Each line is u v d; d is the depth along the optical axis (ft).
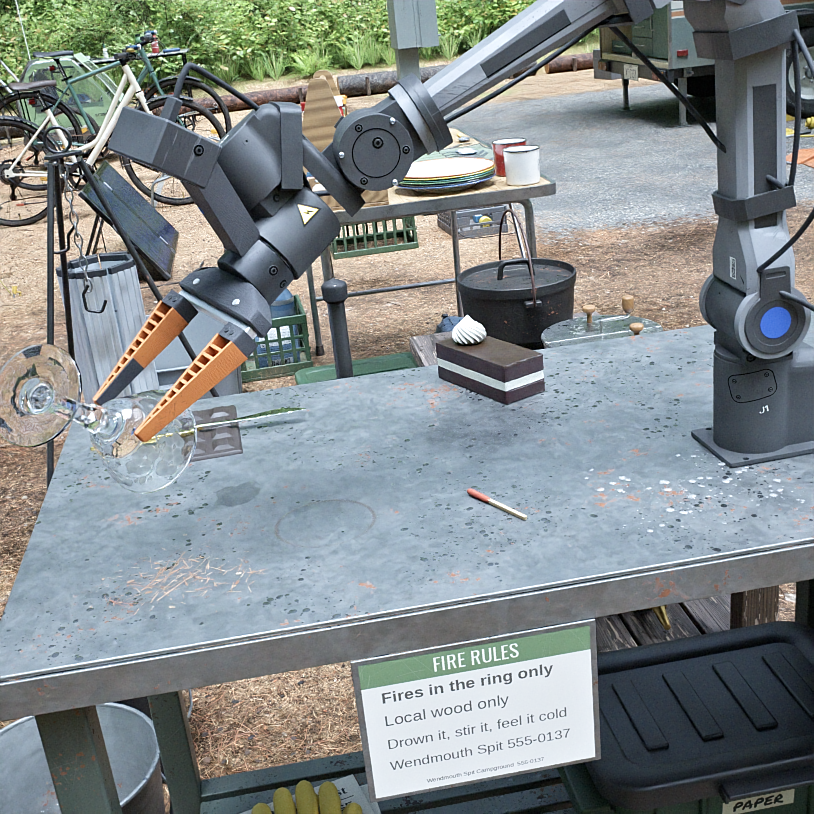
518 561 2.655
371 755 2.621
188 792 4.332
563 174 21.326
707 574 2.598
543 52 2.612
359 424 3.586
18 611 2.669
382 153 2.599
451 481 3.112
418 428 3.503
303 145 2.600
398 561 2.714
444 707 2.605
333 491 3.129
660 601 2.604
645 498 2.895
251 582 2.689
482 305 6.879
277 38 45.542
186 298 2.733
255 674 2.499
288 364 11.702
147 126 2.345
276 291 2.657
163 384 9.265
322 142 9.507
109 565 2.845
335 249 16.501
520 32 2.578
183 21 43.124
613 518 2.810
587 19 2.591
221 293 2.624
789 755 3.573
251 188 2.586
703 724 3.773
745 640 4.196
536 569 2.611
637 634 5.665
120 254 8.370
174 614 2.584
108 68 25.075
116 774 5.214
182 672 2.468
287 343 11.762
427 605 2.515
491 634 2.561
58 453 10.320
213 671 2.479
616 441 3.255
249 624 2.510
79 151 6.196
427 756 2.648
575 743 2.705
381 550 2.775
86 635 2.535
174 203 22.342
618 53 28.795
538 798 4.156
